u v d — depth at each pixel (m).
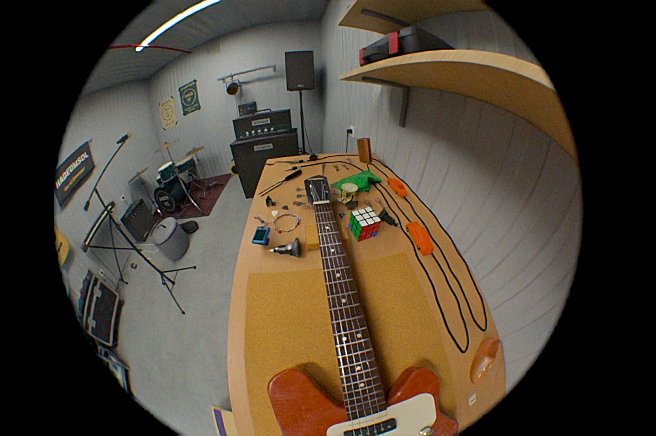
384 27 0.291
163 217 1.749
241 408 0.077
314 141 2.616
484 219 0.231
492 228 0.207
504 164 0.153
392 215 0.447
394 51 0.172
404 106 0.460
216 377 0.460
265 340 0.201
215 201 2.020
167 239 1.059
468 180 0.276
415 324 0.205
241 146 1.442
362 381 0.114
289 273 0.313
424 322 0.203
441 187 0.390
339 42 0.878
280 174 0.658
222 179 2.543
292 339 0.207
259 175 1.704
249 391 0.113
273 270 0.322
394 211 0.461
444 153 0.347
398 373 0.136
